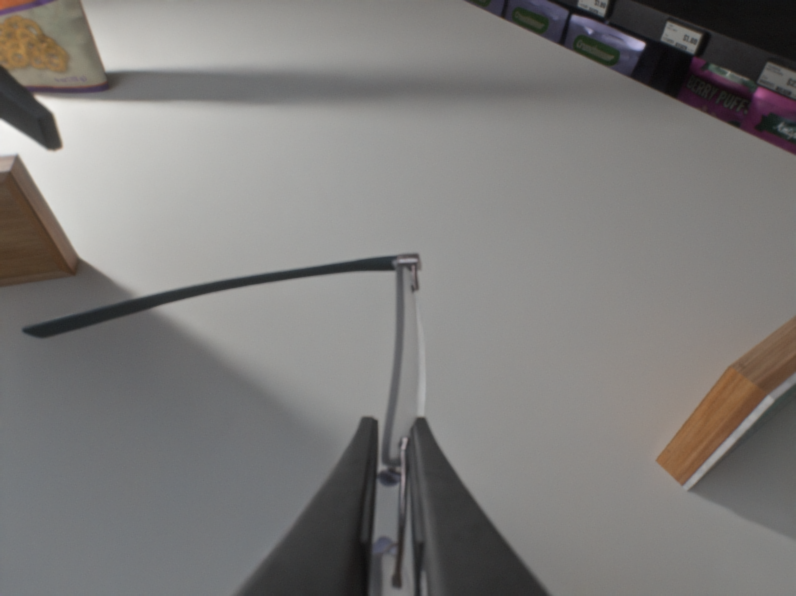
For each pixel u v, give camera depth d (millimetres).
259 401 353
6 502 305
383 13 841
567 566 285
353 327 398
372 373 369
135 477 316
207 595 273
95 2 858
